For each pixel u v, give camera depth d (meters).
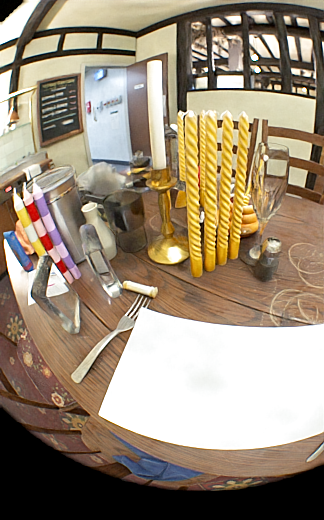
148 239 0.403
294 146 1.917
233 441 0.066
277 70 4.907
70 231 0.290
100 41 1.417
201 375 0.165
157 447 0.051
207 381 0.157
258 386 0.143
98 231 0.305
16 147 1.166
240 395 0.135
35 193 0.190
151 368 0.170
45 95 1.232
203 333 0.222
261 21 1.594
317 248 0.360
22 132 1.171
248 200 0.407
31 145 1.367
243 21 1.265
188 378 0.161
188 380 0.158
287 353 0.179
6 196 0.888
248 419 0.098
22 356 0.212
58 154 1.798
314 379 0.129
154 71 0.193
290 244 0.379
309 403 0.096
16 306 0.714
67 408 0.138
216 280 0.307
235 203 0.286
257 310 0.254
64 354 0.152
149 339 0.209
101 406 0.096
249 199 0.411
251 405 0.118
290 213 0.489
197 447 0.058
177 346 0.203
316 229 0.421
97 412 0.083
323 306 0.235
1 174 0.790
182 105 2.335
